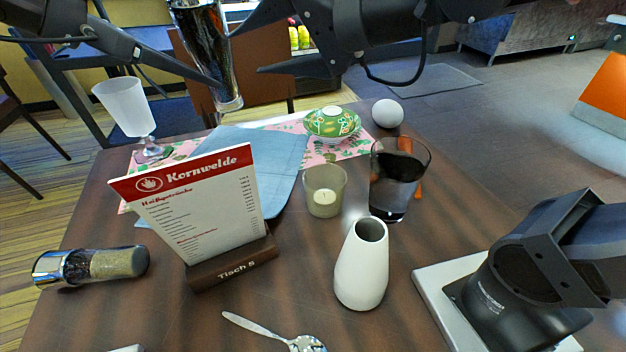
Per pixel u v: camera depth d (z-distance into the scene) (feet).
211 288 1.151
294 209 1.473
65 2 0.896
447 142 6.103
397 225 1.383
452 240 1.311
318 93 8.060
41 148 6.172
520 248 0.682
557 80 8.486
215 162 0.726
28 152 6.064
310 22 0.920
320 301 1.104
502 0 0.537
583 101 6.550
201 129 5.474
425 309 1.074
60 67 4.077
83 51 4.346
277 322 1.047
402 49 9.969
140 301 1.115
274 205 1.467
